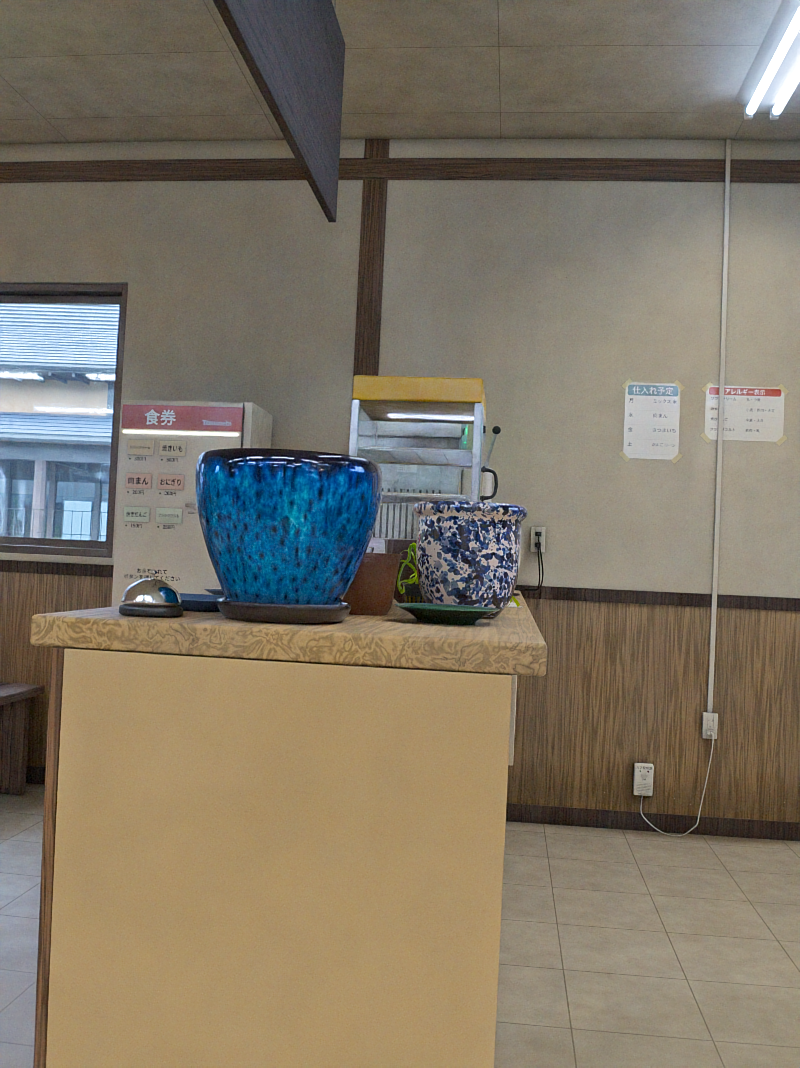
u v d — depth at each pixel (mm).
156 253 3842
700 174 3606
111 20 2968
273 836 1130
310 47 2358
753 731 3519
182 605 1386
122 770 1153
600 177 3648
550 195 3672
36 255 3900
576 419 3632
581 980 2219
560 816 3581
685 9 2770
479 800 1104
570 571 3615
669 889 2894
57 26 3012
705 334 3589
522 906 2697
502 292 3680
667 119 3467
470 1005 1097
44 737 3825
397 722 1118
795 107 3319
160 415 3455
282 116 2125
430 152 3731
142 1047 1139
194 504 3411
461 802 1107
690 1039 1949
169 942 1140
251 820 1133
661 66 3099
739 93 3237
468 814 1105
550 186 3673
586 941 2458
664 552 3578
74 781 1160
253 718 1137
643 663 3573
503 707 1105
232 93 3425
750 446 3556
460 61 3135
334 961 1117
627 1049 1899
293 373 3761
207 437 3434
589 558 3608
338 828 1122
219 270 3810
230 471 1192
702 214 3605
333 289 3755
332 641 1130
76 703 1163
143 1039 1139
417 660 1118
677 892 2869
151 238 3847
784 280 3562
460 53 3085
